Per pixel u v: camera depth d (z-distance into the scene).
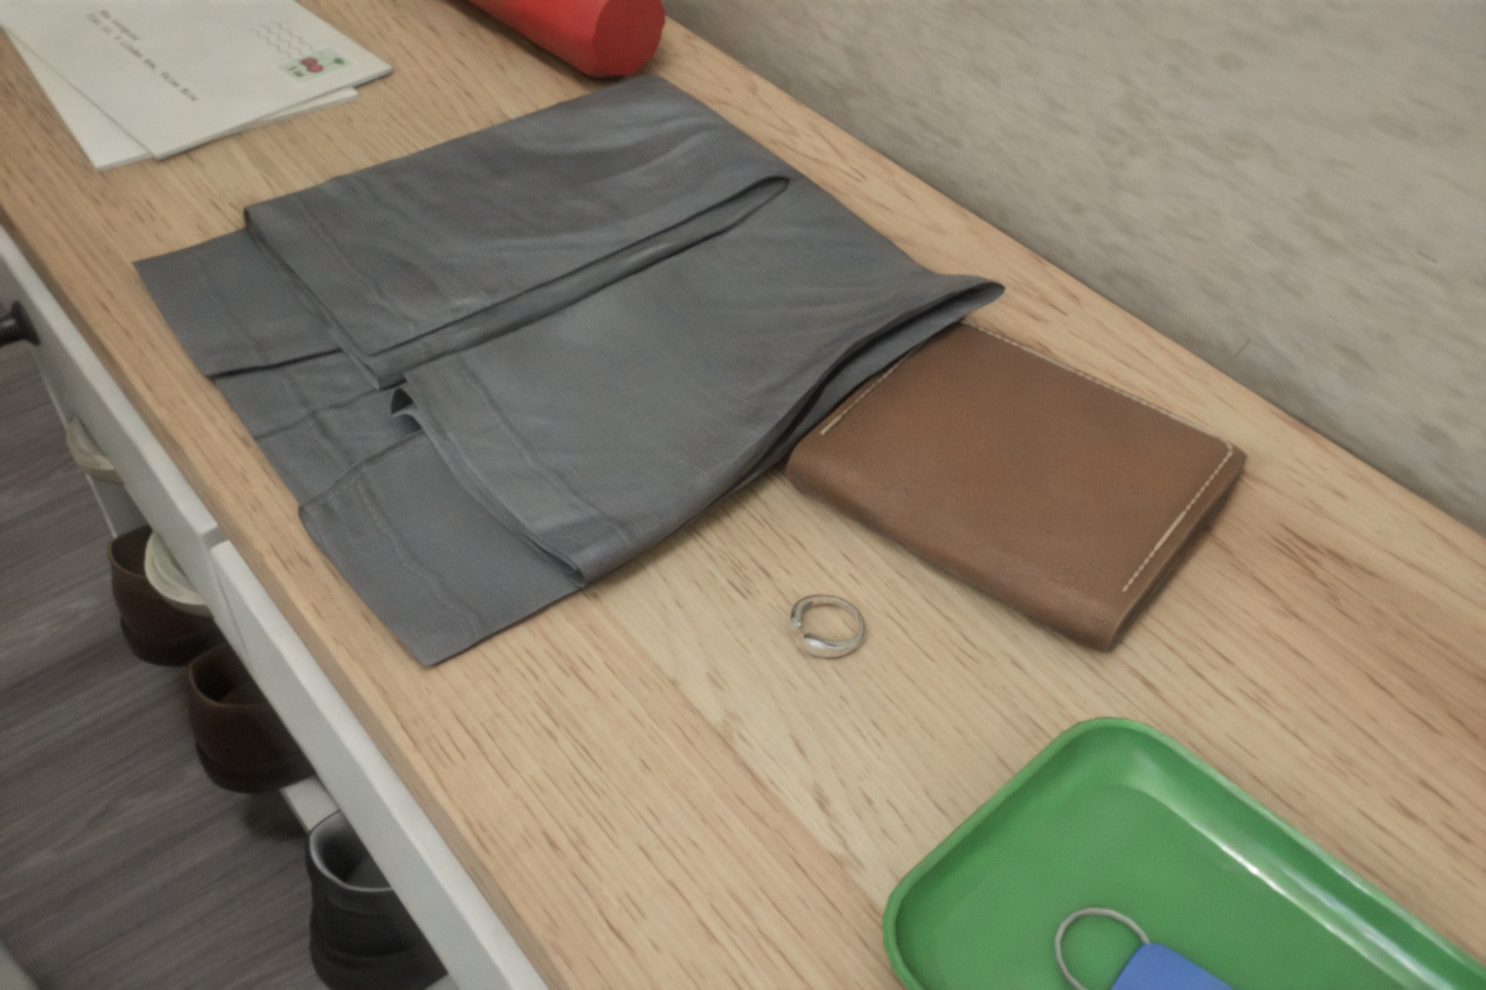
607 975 0.319
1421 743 0.369
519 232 0.511
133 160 0.555
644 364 0.459
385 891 0.677
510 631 0.390
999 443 0.422
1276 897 0.333
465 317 0.477
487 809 0.350
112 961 0.824
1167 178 0.485
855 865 0.340
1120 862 0.339
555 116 0.562
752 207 0.520
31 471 1.110
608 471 0.424
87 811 0.894
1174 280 0.502
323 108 0.587
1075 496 0.407
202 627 0.868
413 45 0.627
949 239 0.529
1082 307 0.500
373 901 0.675
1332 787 0.359
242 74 0.598
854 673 0.382
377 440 0.440
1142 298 0.518
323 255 0.499
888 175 0.559
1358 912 0.327
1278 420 0.459
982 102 0.541
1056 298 0.504
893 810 0.351
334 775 0.442
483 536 0.410
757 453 0.417
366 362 0.457
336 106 0.589
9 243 0.562
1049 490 0.408
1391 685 0.382
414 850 0.377
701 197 0.522
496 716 0.370
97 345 0.490
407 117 0.584
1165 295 0.509
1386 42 0.402
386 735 0.369
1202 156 0.469
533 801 0.351
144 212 0.531
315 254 0.499
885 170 0.562
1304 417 0.483
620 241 0.506
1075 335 0.489
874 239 0.507
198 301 0.486
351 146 0.567
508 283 0.489
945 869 0.330
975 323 0.493
